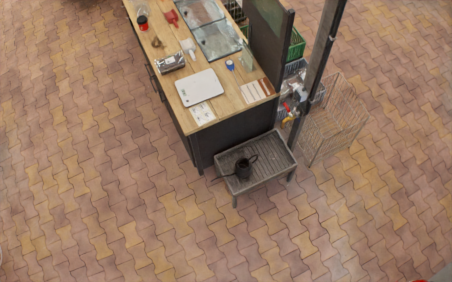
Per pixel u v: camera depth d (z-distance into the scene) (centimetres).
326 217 310.8
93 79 370.9
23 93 367.2
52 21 408.1
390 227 304.8
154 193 322.0
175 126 325.2
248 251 300.8
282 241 303.6
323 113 340.5
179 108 252.5
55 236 305.8
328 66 372.3
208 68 265.1
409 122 345.7
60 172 330.4
